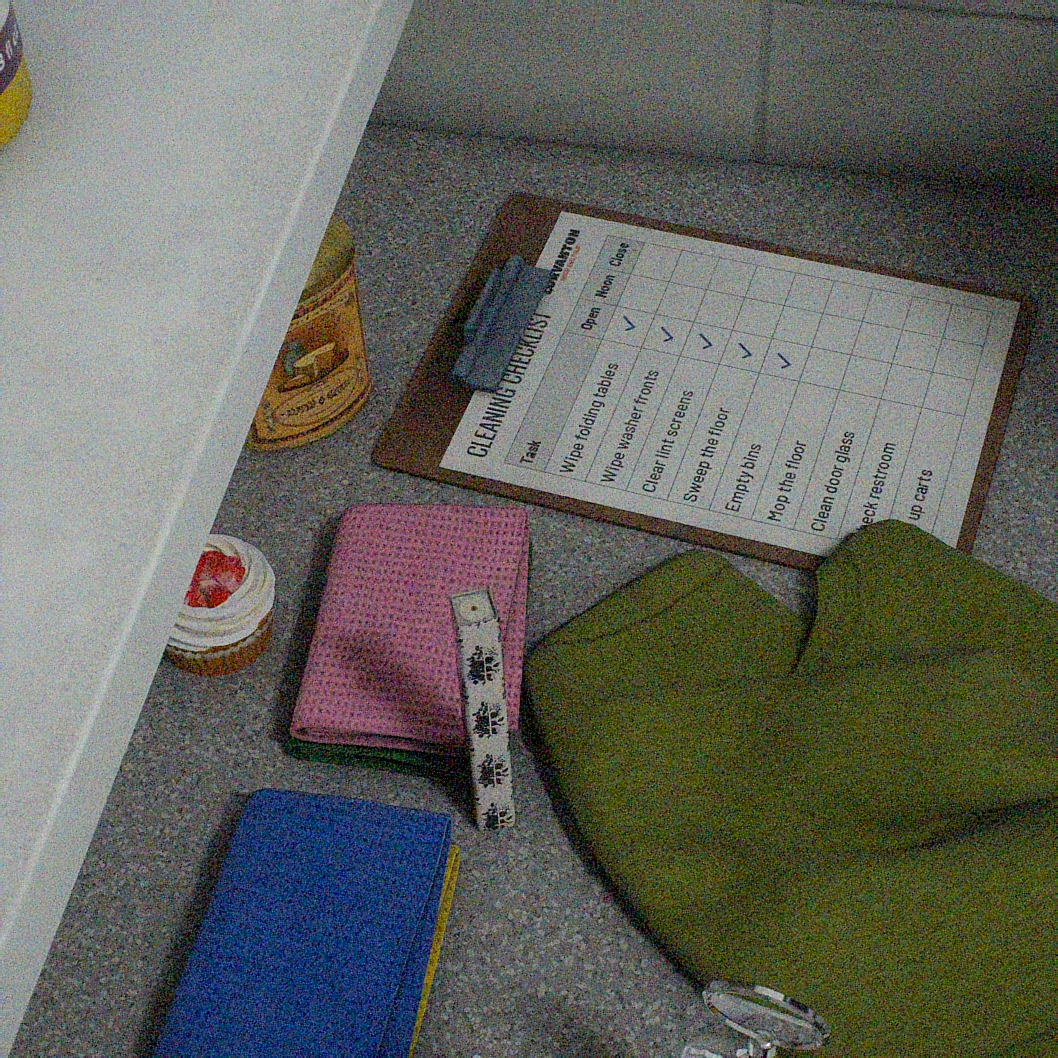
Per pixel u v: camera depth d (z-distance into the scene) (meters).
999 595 1.005
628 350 1.147
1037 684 0.981
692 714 0.961
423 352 1.158
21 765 0.354
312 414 1.102
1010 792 0.913
